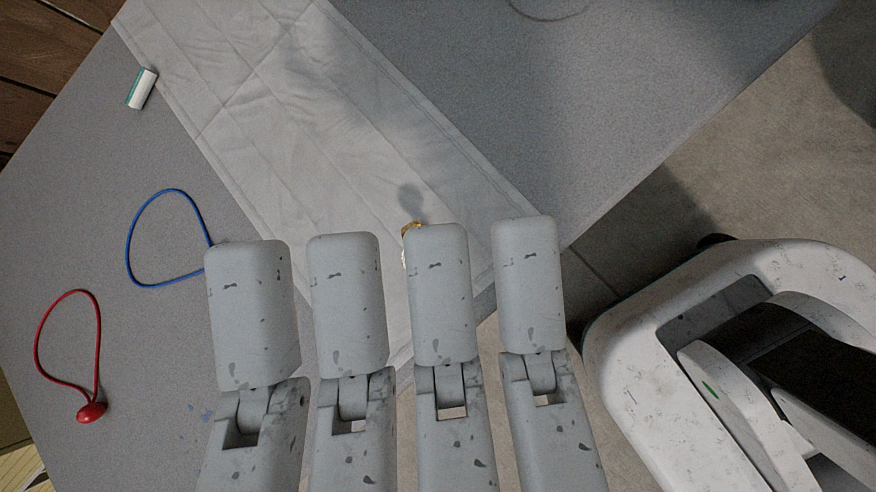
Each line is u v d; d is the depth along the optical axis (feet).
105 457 1.096
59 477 1.143
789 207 2.681
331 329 0.188
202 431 1.006
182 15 1.142
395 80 0.924
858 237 2.557
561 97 0.814
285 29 1.029
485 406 0.191
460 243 0.196
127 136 1.171
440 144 0.879
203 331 1.030
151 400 1.063
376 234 0.906
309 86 0.993
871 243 2.535
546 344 0.199
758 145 2.763
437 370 0.201
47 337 1.204
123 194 1.156
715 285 1.721
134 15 1.203
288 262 0.210
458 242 0.195
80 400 1.142
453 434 0.180
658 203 2.918
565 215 0.793
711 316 2.158
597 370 1.886
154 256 1.101
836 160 2.625
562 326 0.202
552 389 0.205
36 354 1.208
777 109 2.747
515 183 0.827
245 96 1.049
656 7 0.775
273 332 0.189
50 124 1.282
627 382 1.786
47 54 1.531
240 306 0.184
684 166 2.888
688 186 2.870
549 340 0.199
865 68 2.617
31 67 1.526
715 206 2.810
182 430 1.025
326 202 0.951
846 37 2.661
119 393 1.099
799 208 2.664
